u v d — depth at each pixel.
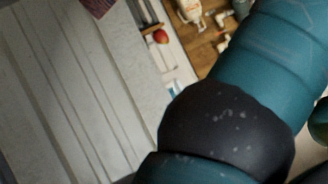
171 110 0.123
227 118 0.119
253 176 0.119
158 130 0.125
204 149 0.117
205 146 0.117
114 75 1.768
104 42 1.754
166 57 6.267
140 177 0.120
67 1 1.739
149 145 1.790
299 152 6.594
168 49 6.290
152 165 0.119
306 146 6.629
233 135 0.118
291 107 0.124
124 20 1.753
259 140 0.119
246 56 0.124
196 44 6.320
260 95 0.122
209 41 6.353
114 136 1.766
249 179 0.116
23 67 1.709
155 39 5.726
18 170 1.681
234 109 0.119
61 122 1.732
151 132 1.768
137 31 1.760
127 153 1.771
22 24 1.707
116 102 1.769
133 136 1.779
